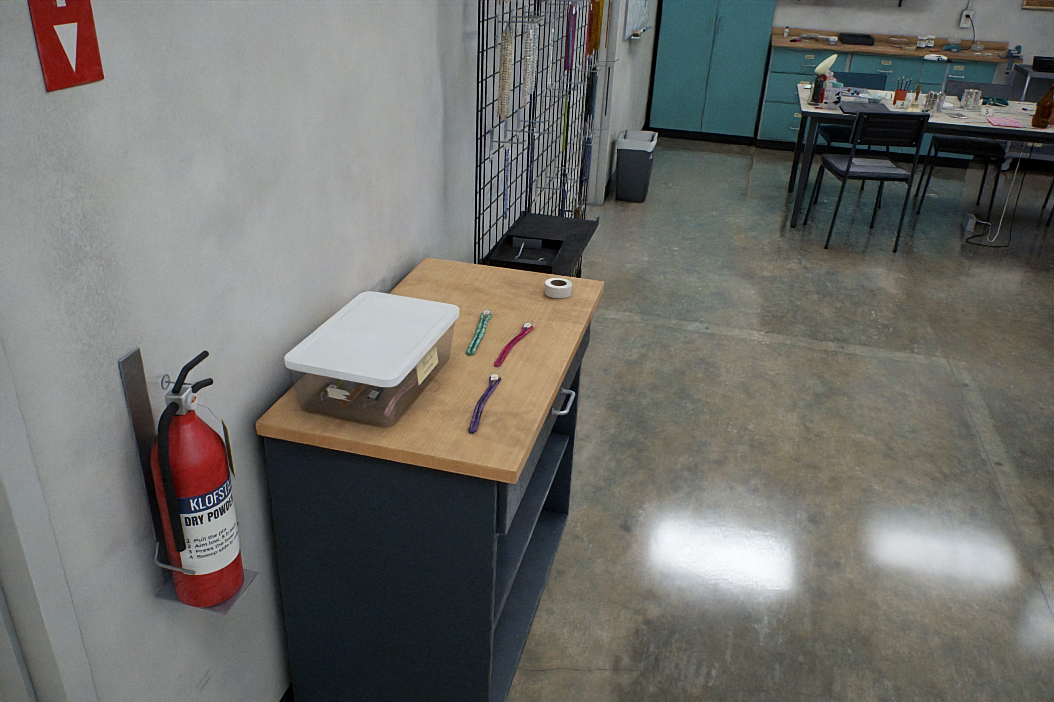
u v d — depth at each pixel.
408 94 2.112
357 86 1.826
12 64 0.961
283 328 1.671
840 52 6.741
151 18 1.171
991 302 4.425
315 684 1.877
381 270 2.116
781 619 2.343
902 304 4.356
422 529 1.593
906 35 7.027
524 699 2.071
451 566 1.615
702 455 3.051
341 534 1.654
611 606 2.363
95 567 1.232
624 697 2.088
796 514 2.765
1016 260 5.013
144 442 1.292
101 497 1.222
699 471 2.961
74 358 1.127
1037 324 4.195
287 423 1.558
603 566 2.508
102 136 1.114
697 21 6.981
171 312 1.315
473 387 1.703
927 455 3.106
